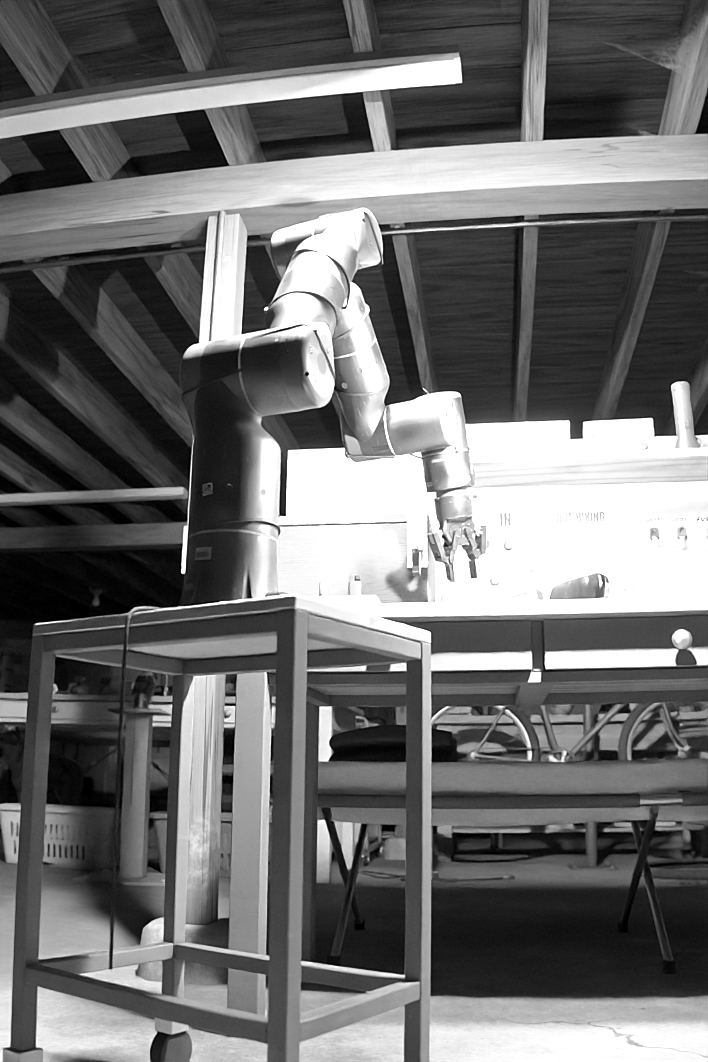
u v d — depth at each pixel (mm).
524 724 4655
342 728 4542
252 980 1550
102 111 2225
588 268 3343
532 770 2216
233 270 2453
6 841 4329
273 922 933
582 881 4030
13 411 4454
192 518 1261
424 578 1948
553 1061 1387
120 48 2308
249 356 1282
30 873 1160
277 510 1288
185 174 2535
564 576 2193
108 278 3474
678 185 2309
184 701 1448
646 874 2360
